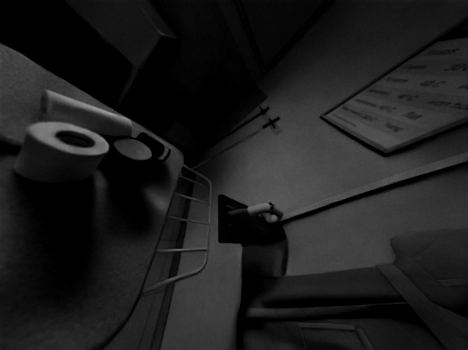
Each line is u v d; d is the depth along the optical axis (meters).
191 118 1.697
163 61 1.350
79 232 0.155
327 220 0.455
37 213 0.143
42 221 0.143
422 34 0.595
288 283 0.375
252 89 1.628
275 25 1.305
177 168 0.323
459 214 0.324
